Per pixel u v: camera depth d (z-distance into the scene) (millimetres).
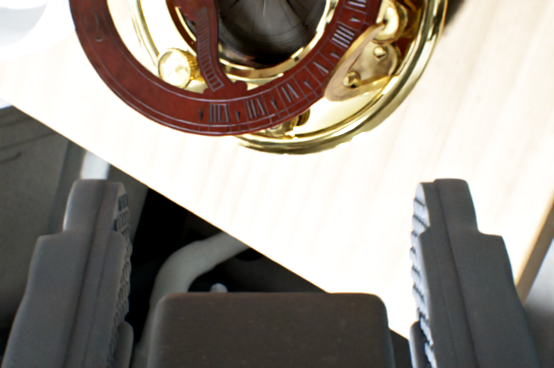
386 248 431
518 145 397
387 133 421
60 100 495
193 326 156
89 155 1066
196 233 1611
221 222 466
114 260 227
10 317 1369
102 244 230
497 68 395
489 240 230
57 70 493
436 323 211
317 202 442
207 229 1605
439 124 410
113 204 243
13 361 199
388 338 156
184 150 468
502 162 401
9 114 1188
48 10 445
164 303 161
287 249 453
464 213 240
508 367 197
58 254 226
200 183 467
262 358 151
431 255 228
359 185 431
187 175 470
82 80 487
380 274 435
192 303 161
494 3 390
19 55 502
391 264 432
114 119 483
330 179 437
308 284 1542
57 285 218
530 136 394
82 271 221
